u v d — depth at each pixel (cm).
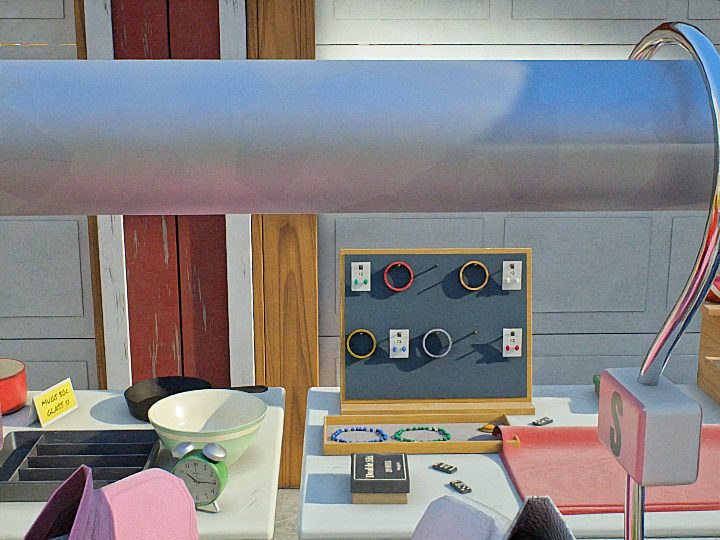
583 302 362.4
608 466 199.6
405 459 192.3
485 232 355.8
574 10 338.6
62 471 190.2
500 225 355.4
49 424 223.4
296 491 355.0
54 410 225.7
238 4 317.3
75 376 362.5
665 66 16.5
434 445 206.3
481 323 231.6
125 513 30.1
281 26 321.2
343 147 15.8
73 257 352.4
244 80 16.0
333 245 355.0
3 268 352.4
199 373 347.0
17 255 351.5
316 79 16.0
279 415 229.2
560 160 16.0
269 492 189.2
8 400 227.8
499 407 229.0
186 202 16.3
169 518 35.5
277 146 15.7
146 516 32.8
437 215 353.8
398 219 353.1
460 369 231.6
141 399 236.7
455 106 15.9
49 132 15.5
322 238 354.3
